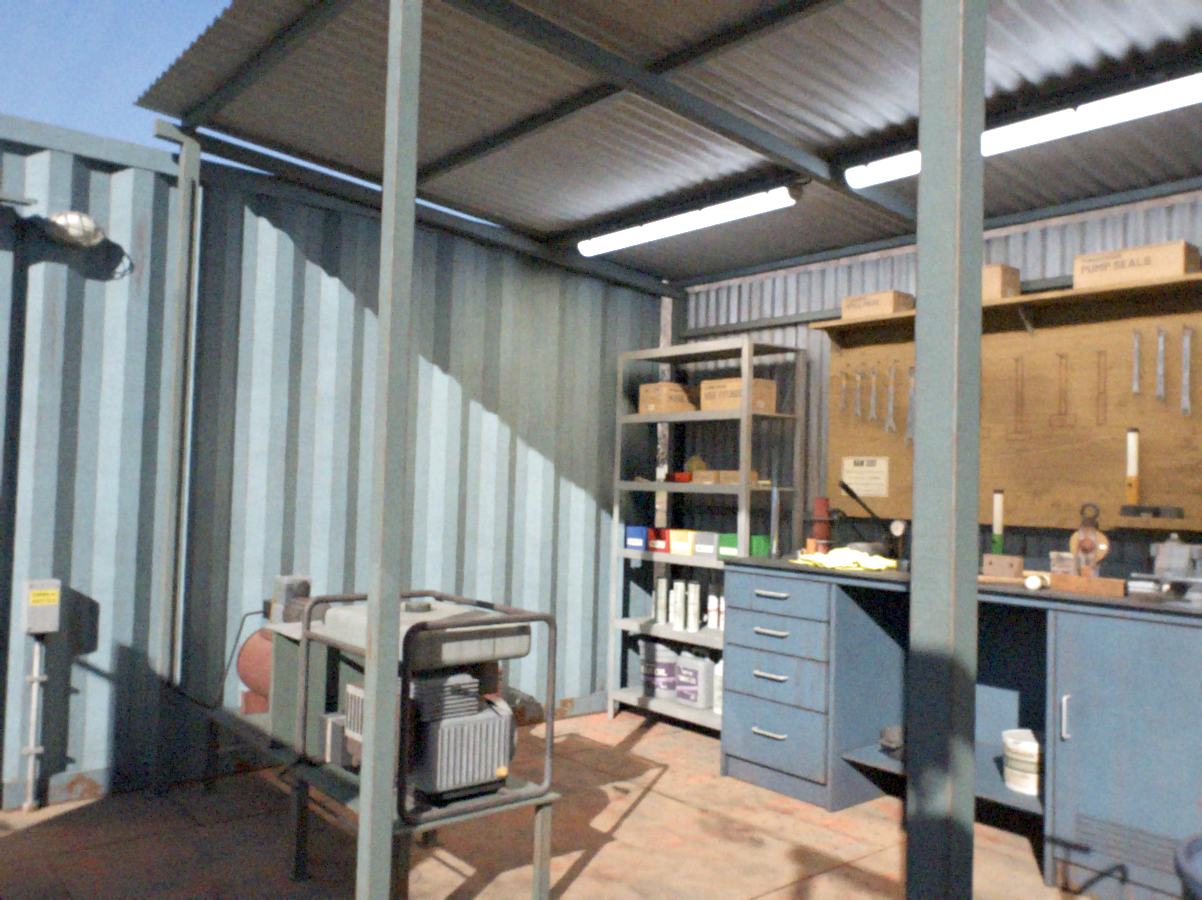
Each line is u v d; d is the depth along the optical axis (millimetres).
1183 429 3335
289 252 4039
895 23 2620
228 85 3343
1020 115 2969
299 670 3028
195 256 3687
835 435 4443
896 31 2645
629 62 2846
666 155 3655
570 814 3520
